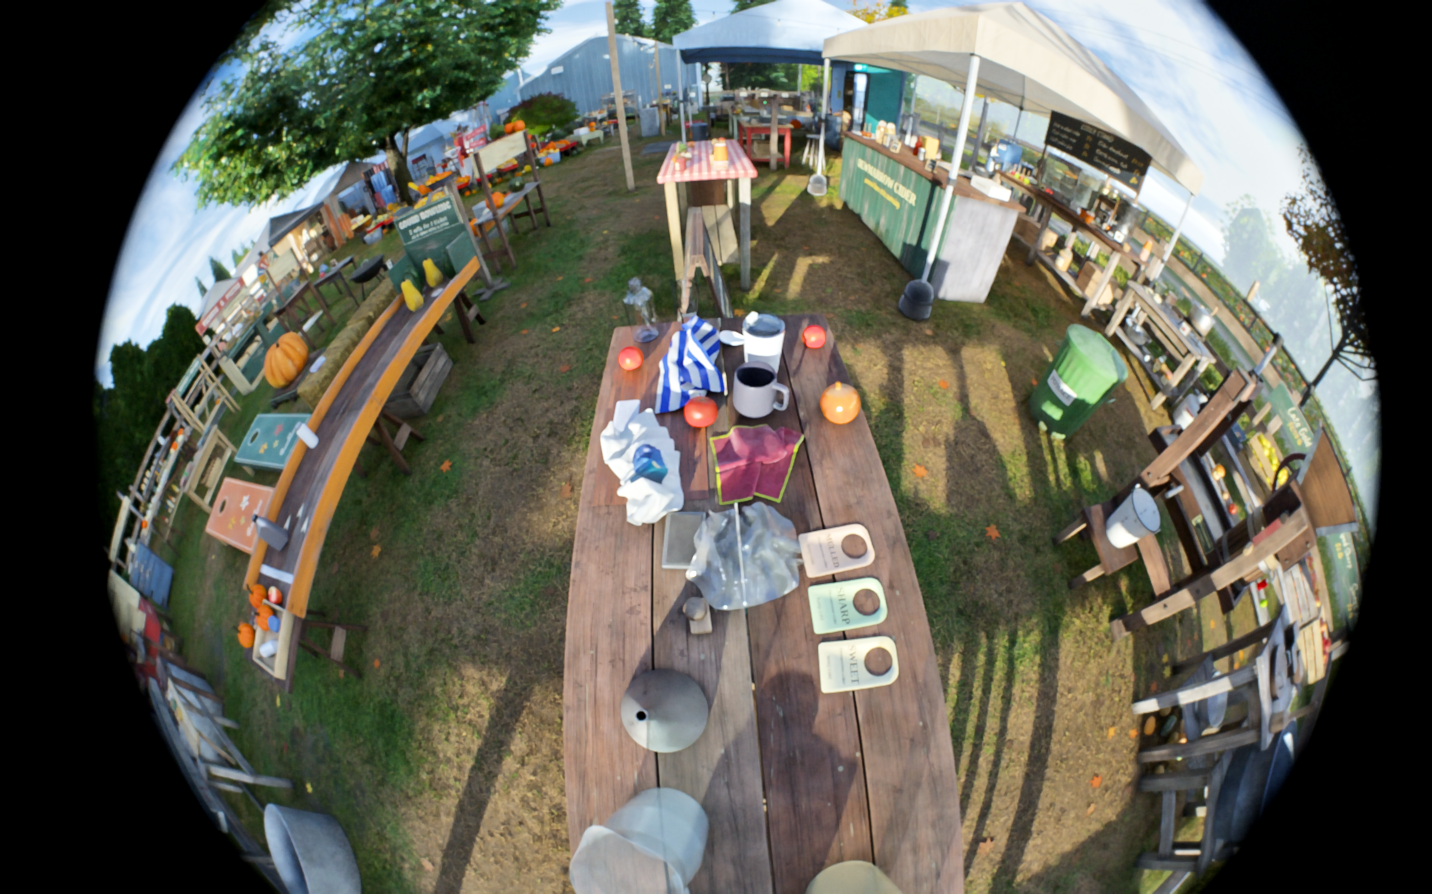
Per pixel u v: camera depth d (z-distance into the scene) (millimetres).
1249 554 416
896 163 2550
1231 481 1429
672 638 515
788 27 3033
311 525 908
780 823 345
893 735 413
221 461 1506
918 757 386
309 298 4476
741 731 432
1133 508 953
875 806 348
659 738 392
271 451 1644
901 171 2513
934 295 2599
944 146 5604
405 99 4488
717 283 1587
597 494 664
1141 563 1236
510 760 931
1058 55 817
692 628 504
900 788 360
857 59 2742
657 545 607
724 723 439
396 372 1541
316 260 6429
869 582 559
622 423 764
